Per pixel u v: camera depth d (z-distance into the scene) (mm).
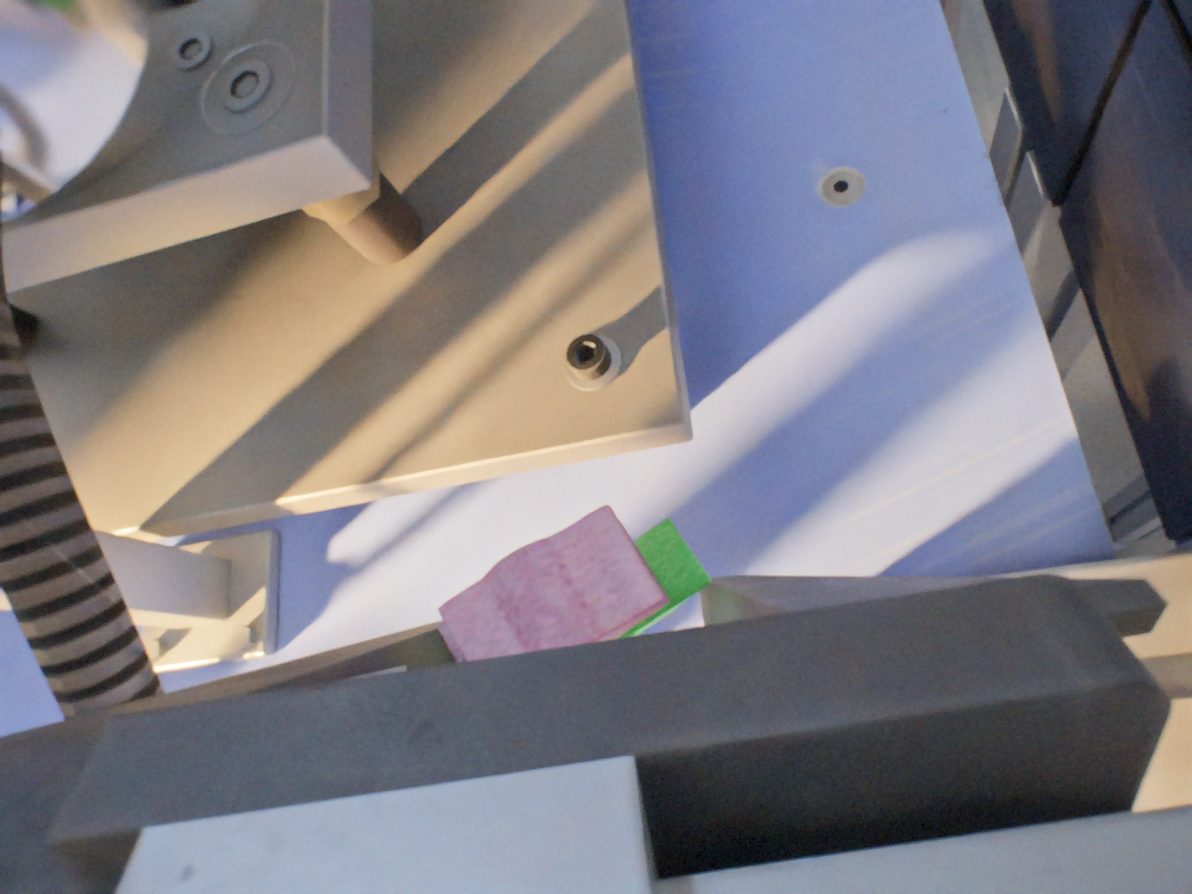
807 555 216
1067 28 202
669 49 281
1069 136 213
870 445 220
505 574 82
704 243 254
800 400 229
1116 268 200
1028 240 263
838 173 248
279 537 264
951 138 241
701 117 269
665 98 275
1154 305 184
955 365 220
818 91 259
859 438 221
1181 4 151
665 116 273
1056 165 226
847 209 243
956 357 221
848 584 75
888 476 216
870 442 220
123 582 219
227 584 257
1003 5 244
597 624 82
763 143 259
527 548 82
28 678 277
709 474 230
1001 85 1135
